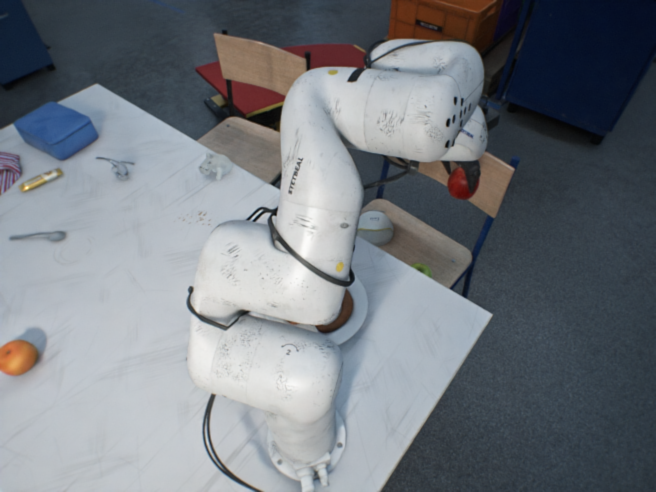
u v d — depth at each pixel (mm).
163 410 711
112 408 713
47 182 1080
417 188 2128
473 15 2401
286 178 410
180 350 780
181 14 3502
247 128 1699
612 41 1976
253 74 1574
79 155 1149
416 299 848
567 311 1670
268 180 1499
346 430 689
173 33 3274
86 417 703
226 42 1517
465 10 2412
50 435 684
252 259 418
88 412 708
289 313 425
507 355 1554
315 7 3564
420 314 826
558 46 2137
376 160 2269
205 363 445
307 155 393
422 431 1386
